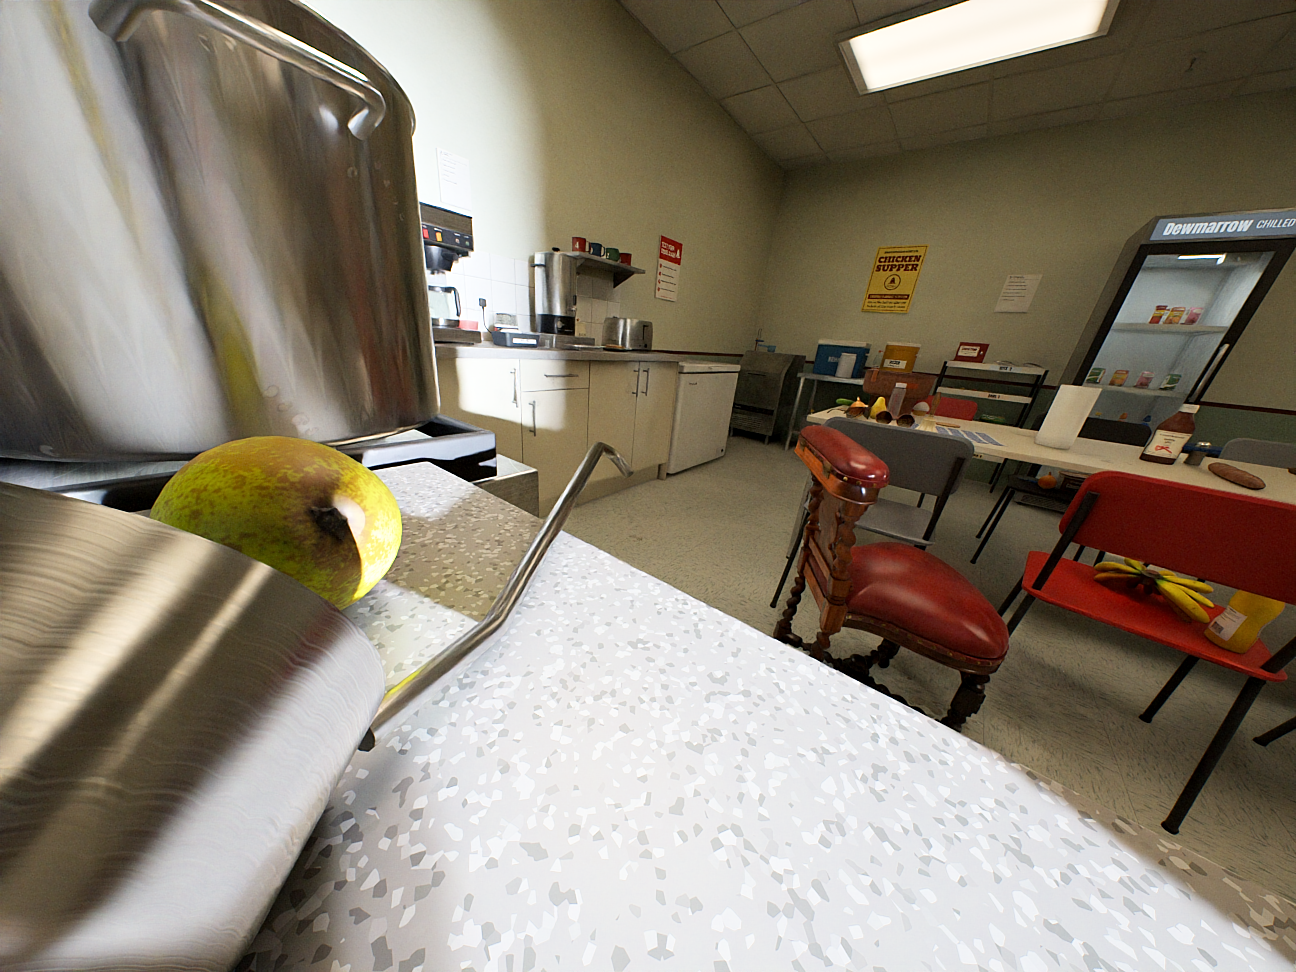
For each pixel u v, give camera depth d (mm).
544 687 114
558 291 2059
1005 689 1359
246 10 183
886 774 98
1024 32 2163
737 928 70
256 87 192
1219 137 2586
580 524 2248
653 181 2812
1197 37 2114
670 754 98
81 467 301
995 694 1334
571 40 2086
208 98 182
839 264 4047
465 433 323
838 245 4011
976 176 3300
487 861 76
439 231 1496
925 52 2365
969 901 76
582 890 73
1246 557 832
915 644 949
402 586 150
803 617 1633
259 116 195
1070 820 92
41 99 158
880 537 2424
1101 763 1129
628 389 2405
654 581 167
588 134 2322
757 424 4424
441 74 1713
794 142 3552
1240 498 812
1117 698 1364
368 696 68
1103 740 1201
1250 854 940
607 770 93
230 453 103
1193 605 981
